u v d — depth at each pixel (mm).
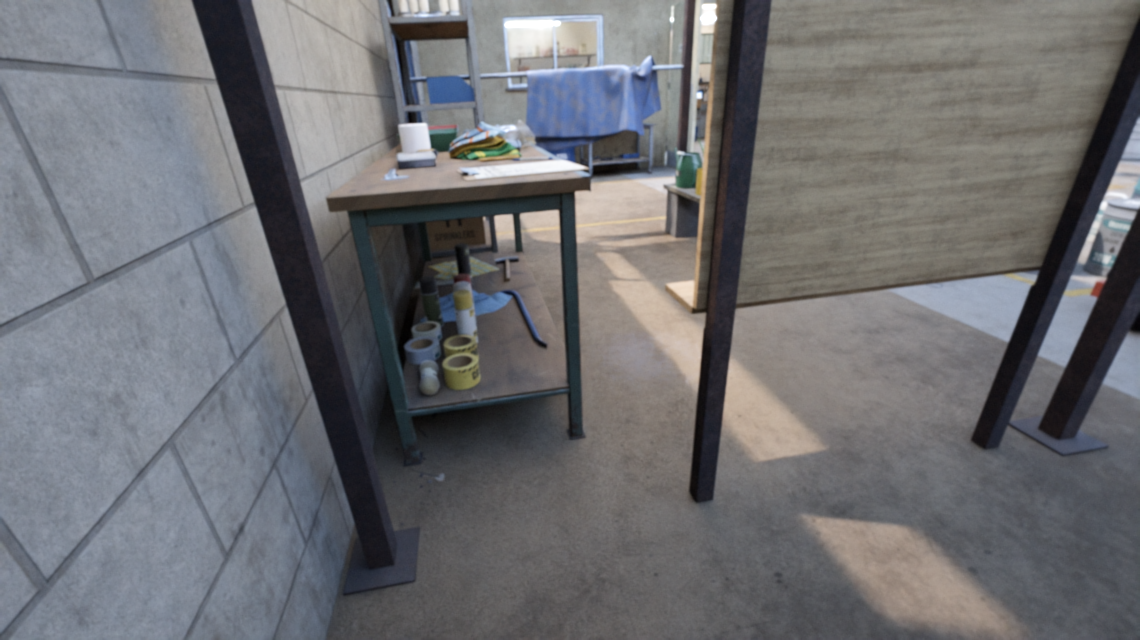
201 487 658
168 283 642
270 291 950
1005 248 1176
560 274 3015
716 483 1351
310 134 1325
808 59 906
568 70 3328
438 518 1288
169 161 677
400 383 1367
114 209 561
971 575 1064
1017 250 1185
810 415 1607
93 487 485
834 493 1297
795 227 1047
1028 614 982
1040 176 1108
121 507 517
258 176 764
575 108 3418
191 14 784
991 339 2005
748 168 931
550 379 1515
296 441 984
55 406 455
